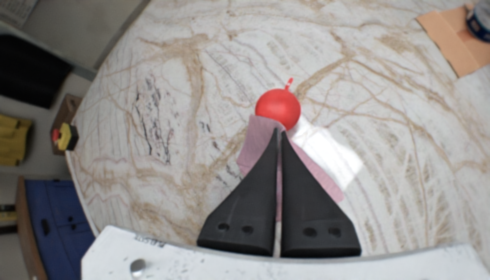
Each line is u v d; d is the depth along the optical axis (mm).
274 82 282
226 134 291
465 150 160
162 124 339
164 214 300
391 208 192
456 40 173
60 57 810
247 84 296
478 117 155
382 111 220
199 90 325
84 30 1546
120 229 54
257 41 308
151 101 363
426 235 163
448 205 158
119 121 390
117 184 355
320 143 243
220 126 297
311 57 270
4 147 636
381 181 205
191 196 290
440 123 184
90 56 1817
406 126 204
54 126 989
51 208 716
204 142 301
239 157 264
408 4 224
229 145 285
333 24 268
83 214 894
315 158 241
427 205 172
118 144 376
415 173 188
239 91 298
